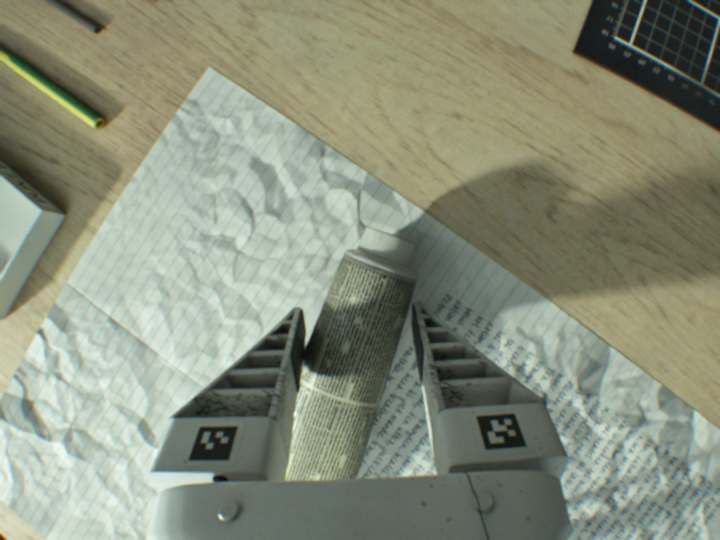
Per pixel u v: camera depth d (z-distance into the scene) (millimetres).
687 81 219
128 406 228
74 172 228
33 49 228
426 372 171
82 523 229
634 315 223
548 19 223
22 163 229
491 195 224
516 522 102
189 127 226
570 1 222
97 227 228
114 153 228
